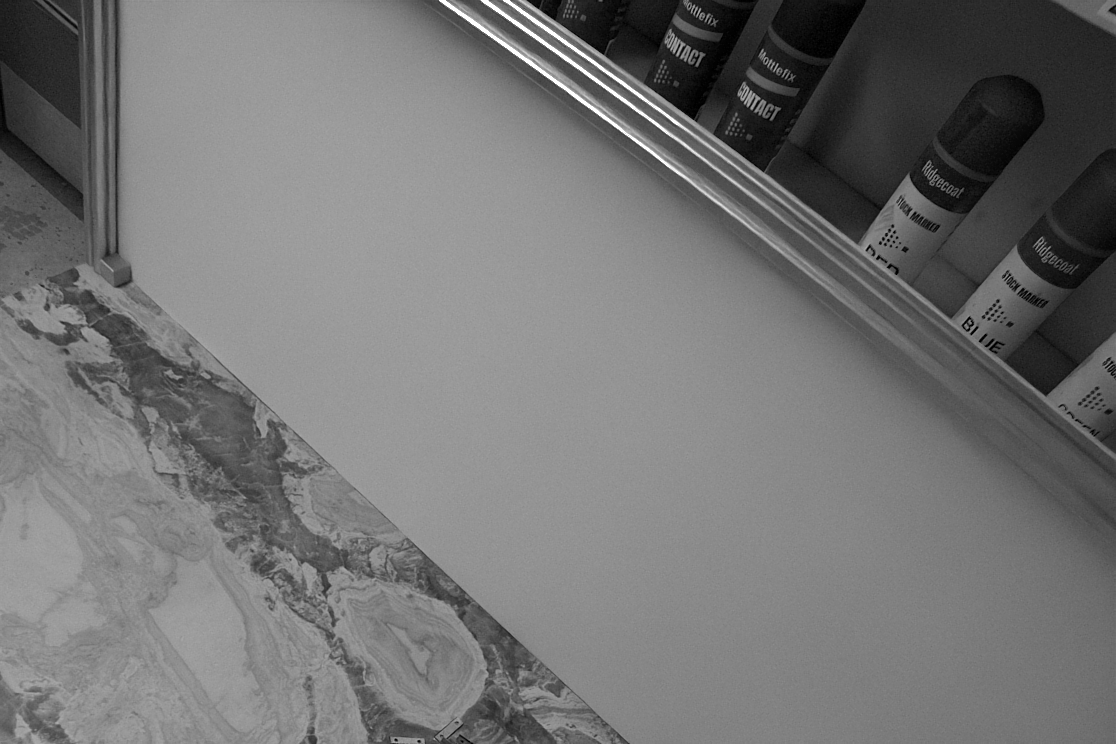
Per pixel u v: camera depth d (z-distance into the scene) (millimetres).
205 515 1130
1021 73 907
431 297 932
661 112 665
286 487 1178
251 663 1053
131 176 1144
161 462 1150
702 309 747
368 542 1170
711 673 968
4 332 1186
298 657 1071
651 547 925
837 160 1059
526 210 803
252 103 940
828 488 762
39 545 1058
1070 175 924
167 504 1124
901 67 964
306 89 883
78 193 2481
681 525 885
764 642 898
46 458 1113
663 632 980
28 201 2426
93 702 988
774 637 887
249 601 1090
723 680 962
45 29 2169
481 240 852
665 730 1066
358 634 1104
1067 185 929
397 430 1082
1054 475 608
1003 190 966
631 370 825
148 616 1050
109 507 1103
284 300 1086
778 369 733
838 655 849
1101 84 881
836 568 800
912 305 627
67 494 1098
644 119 657
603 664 1073
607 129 680
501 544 1073
